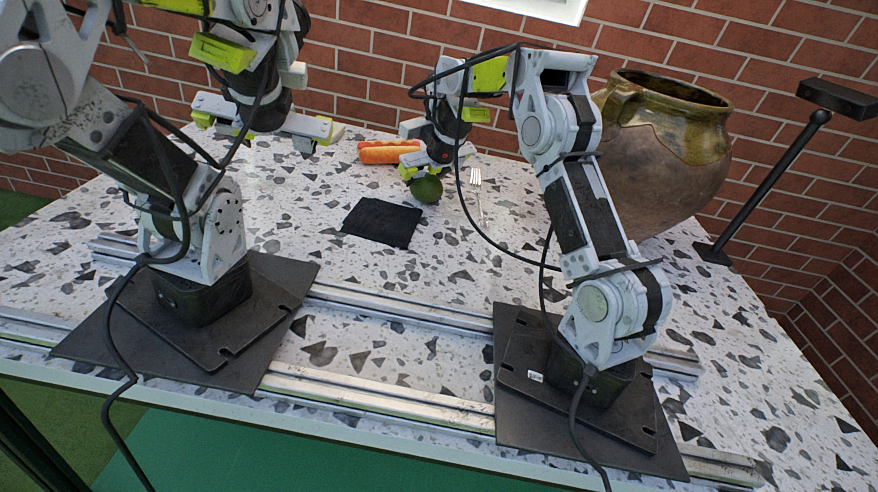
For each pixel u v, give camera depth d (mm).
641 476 433
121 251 516
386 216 724
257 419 430
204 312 418
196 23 1269
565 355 421
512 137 1380
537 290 649
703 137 606
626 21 1139
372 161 872
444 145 665
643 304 366
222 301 435
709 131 611
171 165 317
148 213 353
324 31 1242
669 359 538
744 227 1491
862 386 1379
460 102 563
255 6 342
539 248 747
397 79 1305
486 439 426
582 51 1197
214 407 424
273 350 433
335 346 494
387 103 1357
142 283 461
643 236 724
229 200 387
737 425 510
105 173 321
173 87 1406
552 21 1159
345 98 1362
